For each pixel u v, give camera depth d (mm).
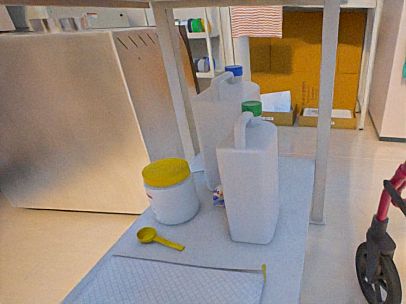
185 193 592
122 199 964
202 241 571
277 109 1823
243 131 435
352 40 1809
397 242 911
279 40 1872
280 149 1537
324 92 738
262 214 515
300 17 1790
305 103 2048
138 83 778
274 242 569
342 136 1703
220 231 598
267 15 1421
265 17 1426
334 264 833
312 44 1855
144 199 956
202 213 652
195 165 859
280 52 1906
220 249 552
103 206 991
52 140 842
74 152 863
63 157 877
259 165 455
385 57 1573
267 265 517
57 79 727
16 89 751
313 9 1801
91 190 951
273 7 1394
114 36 665
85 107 770
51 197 985
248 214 519
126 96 744
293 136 1700
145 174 564
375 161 1415
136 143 829
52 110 782
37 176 932
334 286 764
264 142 457
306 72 1942
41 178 936
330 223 997
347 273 803
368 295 707
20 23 1248
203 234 589
